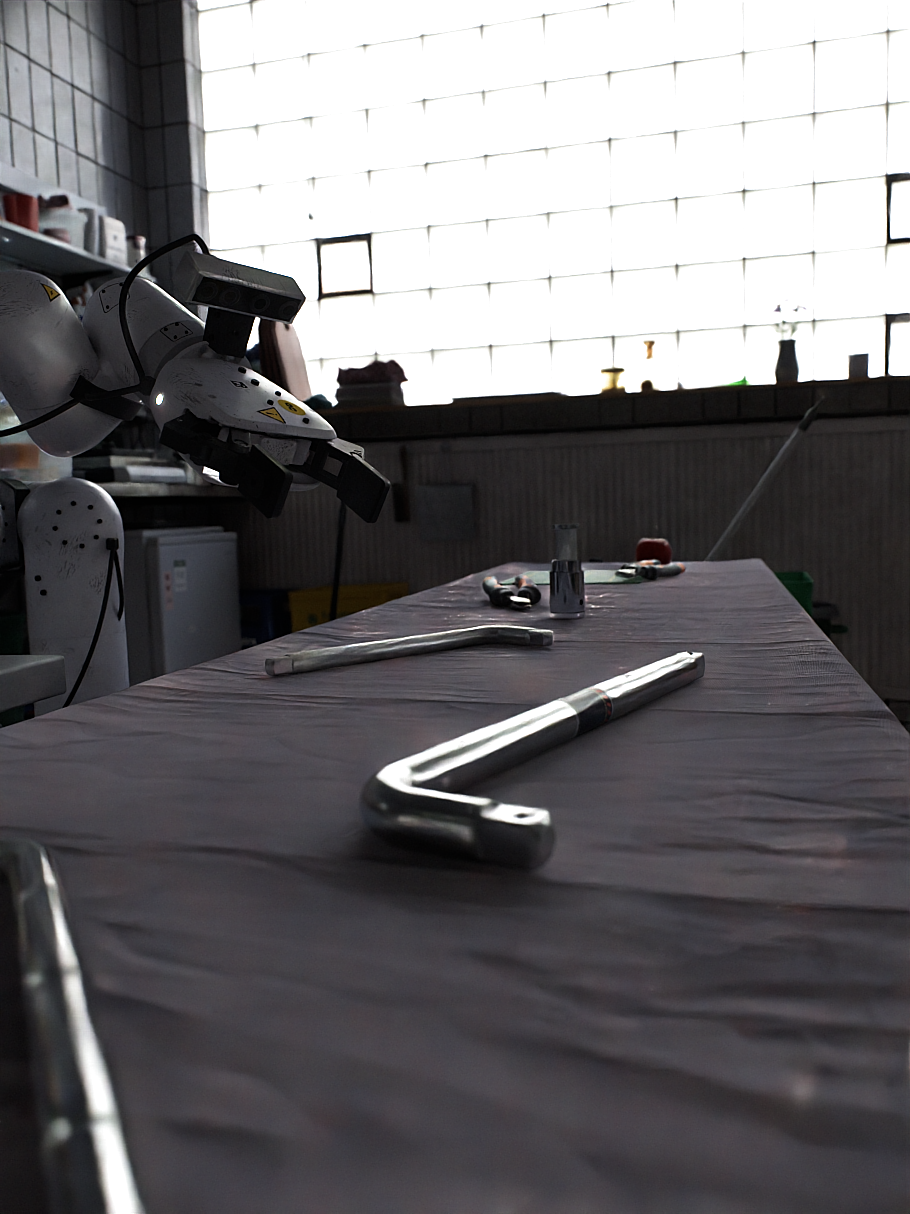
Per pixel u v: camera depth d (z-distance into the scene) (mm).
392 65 4189
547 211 4080
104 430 791
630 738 541
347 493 693
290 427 681
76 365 748
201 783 478
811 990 259
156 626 3428
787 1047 232
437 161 4182
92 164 4043
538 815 349
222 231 4468
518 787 454
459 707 638
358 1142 203
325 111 4287
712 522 3772
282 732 582
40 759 534
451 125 4145
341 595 3852
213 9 4385
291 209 4370
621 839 380
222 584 3810
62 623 1015
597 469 3866
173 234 4393
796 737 527
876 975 264
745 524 3737
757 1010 250
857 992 256
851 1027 240
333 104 4274
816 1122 204
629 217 3990
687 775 464
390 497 4105
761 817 400
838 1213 178
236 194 4433
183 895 338
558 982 268
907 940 282
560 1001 258
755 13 3792
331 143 4293
